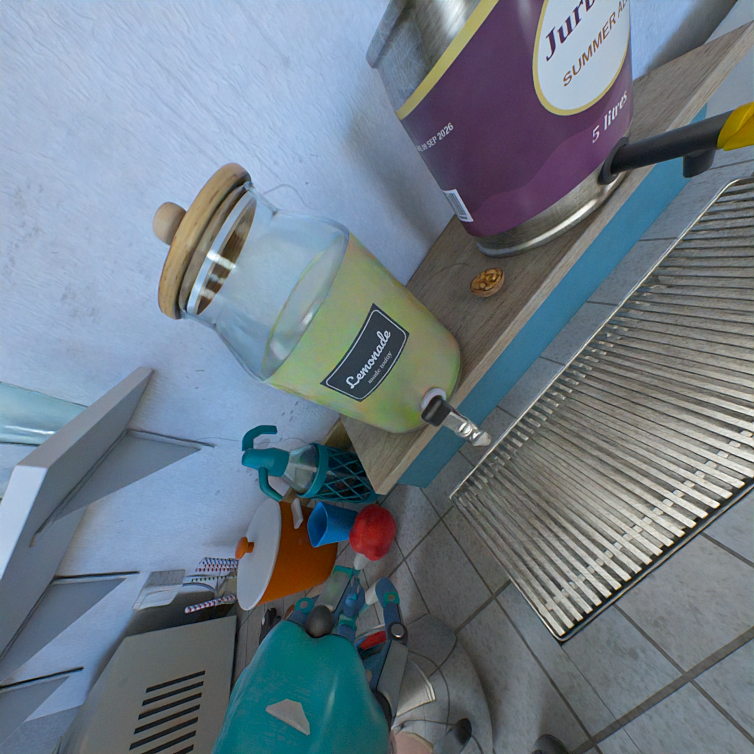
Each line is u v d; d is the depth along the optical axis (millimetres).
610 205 226
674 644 177
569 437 275
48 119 231
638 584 200
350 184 355
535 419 310
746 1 358
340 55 289
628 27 163
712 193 268
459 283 343
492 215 247
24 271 269
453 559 314
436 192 410
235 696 111
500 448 328
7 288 270
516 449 312
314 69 286
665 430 240
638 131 232
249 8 247
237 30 251
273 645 113
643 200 271
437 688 206
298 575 412
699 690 164
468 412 332
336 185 349
